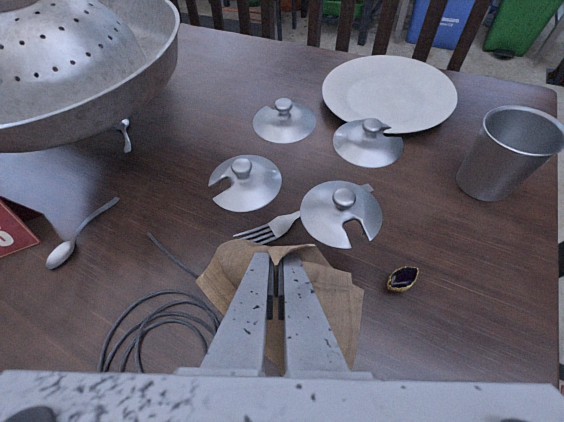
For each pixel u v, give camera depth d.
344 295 0.177
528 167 0.292
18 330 0.304
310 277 0.137
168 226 0.363
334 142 0.298
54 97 0.294
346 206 0.228
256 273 0.109
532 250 0.310
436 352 0.263
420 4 1.765
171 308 0.304
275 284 0.115
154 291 0.316
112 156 0.444
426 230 0.333
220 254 0.273
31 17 0.279
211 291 0.305
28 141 0.272
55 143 0.284
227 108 0.489
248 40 0.615
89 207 0.390
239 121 0.467
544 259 0.303
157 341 0.287
